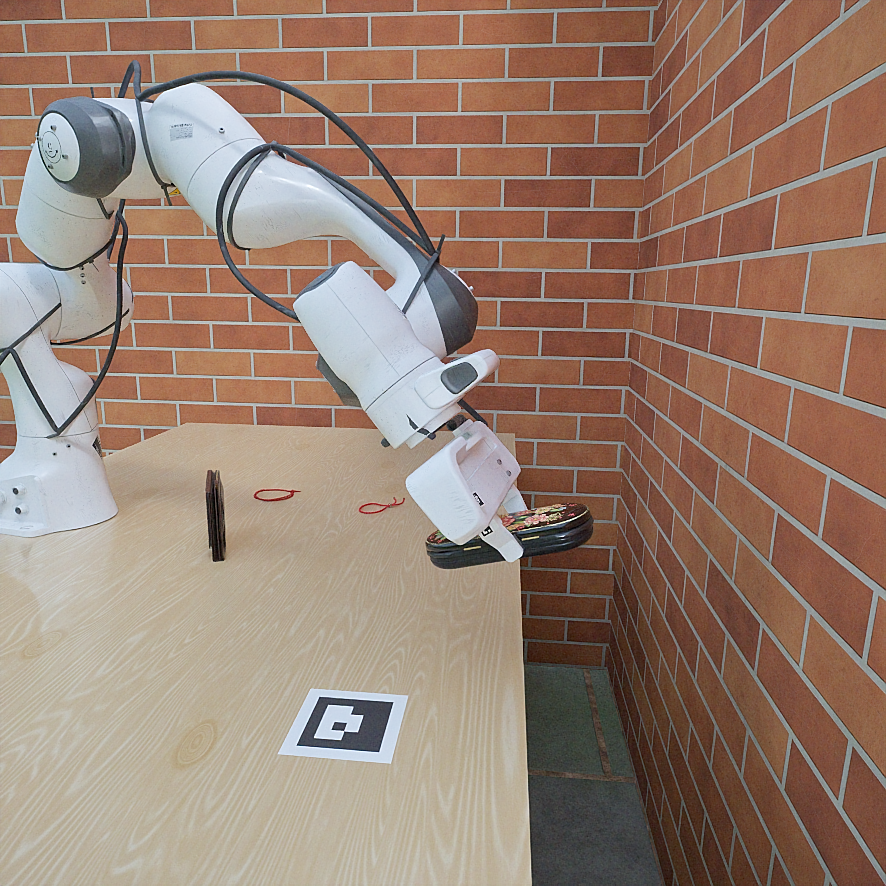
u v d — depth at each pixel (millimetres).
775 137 855
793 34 811
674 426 1303
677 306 1312
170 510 1113
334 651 690
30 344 948
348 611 775
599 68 1632
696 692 1104
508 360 1807
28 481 996
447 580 861
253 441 1613
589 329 1769
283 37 1682
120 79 1741
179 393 1914
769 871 796
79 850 443
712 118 1126
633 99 1640
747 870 863
